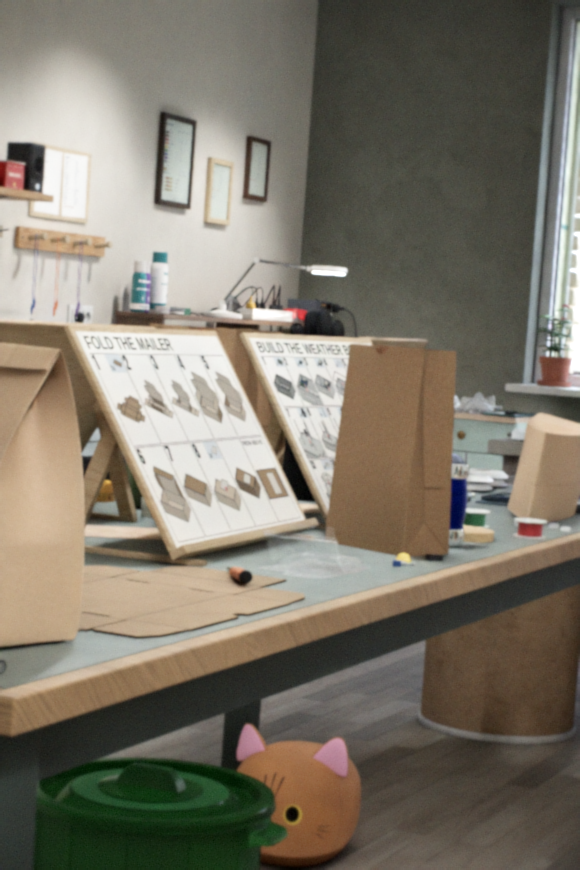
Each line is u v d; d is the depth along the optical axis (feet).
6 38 19.074
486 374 24.916
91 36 20.549
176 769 8.444
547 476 9.855
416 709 16.506
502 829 12.732
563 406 24.468
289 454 10.222
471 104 24.880
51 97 19.934
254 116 24.348
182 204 22.654
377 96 25.464
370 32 25.477
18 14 19.230
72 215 20.480
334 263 25.826
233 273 24.212
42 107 19.794
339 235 25.779
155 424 7.685
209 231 23.499
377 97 25.464
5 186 18.508
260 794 8.004
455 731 15.525
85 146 20.645
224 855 7.633
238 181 24.102
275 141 24.983
